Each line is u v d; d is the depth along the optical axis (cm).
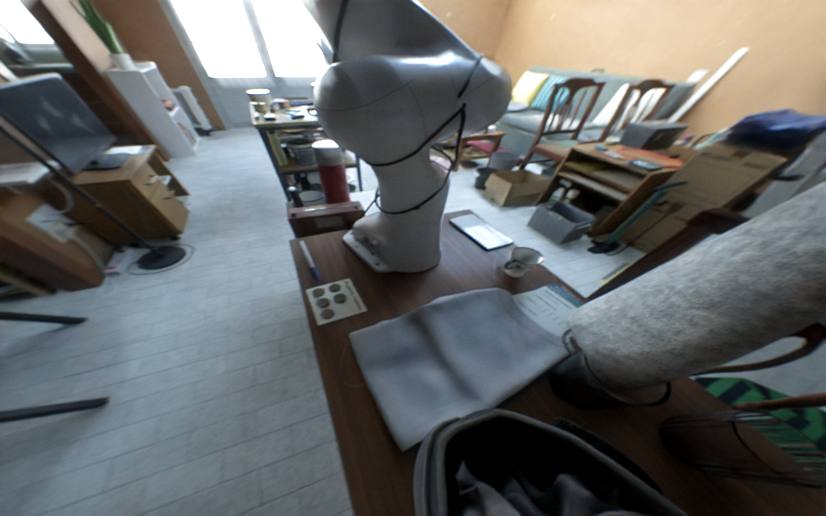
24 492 73.4
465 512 20.4
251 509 72.0
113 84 215.2
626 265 155.2
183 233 169.3
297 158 157.9
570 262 156.8
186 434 85.0
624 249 156.3
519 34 342.4
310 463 80.0
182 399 93.0
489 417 24.1
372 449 29.0
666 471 28.2
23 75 255.8
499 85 30.2
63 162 112.8
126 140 295.9
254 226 177.6
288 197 174.3
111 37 196.3
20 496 72.8
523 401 33.3
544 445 26.9
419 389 33.4
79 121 131.1
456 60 27.3
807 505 26.4
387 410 30.8
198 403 92.1
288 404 92.6
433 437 24.6
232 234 169.9
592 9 264.4
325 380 34.7
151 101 228.7
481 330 40.8
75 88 248.7
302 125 141.5
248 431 86.0
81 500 72.5
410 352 37.5
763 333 19.5
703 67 212.0
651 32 232.0
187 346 108.7
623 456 26.2
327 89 23.6
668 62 228.8
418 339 38.9
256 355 106.4
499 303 44.7
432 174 34.1
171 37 268.0
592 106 199.3
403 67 24.1
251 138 326.2
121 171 132.5
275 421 88.5
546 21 307.3
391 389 32.9
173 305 124.7
